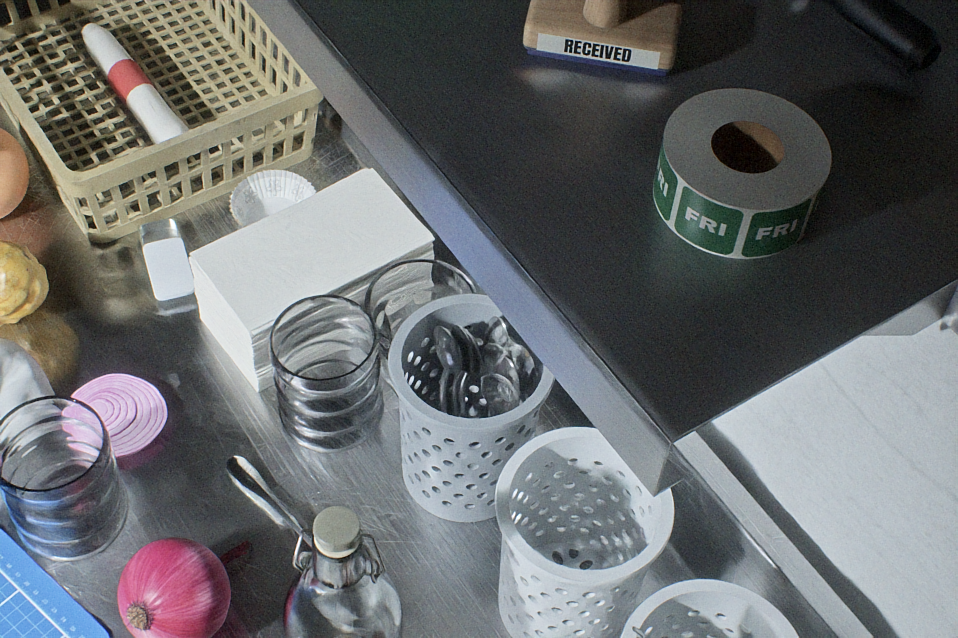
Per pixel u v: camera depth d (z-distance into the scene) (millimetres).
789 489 947
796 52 596
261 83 1308
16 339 1121
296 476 1059
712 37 599
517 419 933
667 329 503
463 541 1033
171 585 921
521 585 917
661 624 885
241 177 1222
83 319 1136
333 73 595
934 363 761
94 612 984
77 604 984
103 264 1171
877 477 853
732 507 947
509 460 913
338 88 597
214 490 1048
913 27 583
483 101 568
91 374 1104
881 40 591
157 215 1196
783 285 518
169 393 1097
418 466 1004
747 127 533
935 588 850
